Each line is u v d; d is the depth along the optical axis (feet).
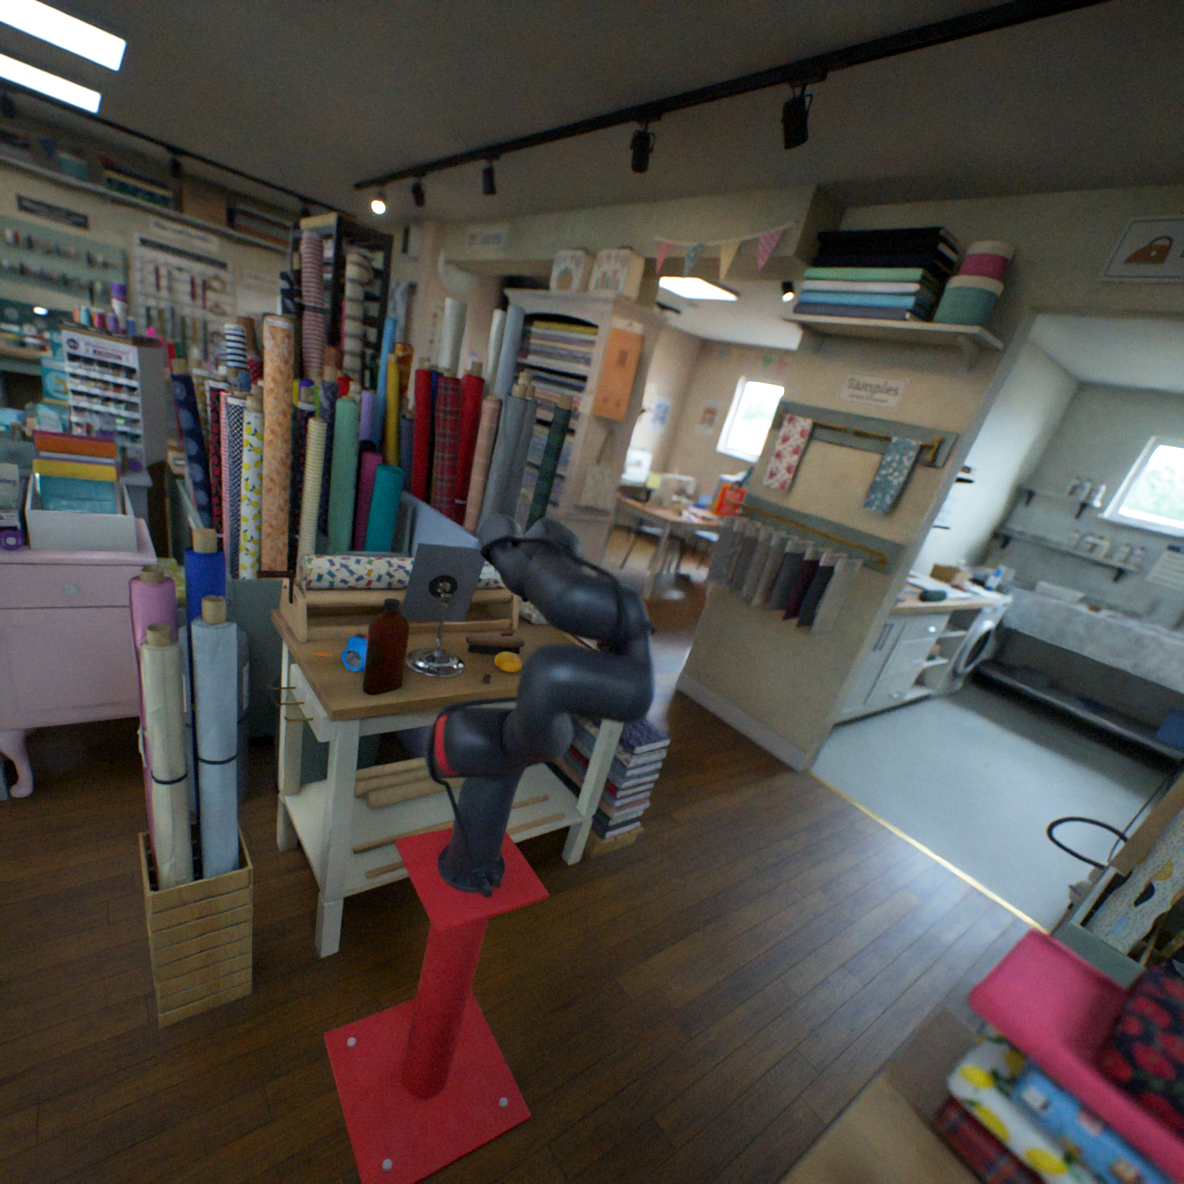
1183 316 6.311
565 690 2.260
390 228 18.202
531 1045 4.894
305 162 13.658
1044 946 2.099
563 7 5.826
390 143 10.947
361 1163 3.901
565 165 9.861
